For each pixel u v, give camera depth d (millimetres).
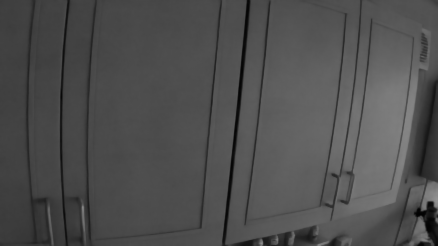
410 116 1214
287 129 926
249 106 855
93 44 652
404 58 1127
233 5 777
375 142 1129
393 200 1279
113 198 741
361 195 1155
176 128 778
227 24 781
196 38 754
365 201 1177
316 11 893
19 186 636
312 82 934
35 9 580
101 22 652
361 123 1066
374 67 1050
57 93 641
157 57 723
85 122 680
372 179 1168
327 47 936
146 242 801
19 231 650
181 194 819
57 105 646
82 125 678
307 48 903
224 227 913
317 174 1019
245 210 919
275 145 918
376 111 1098
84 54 650
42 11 590
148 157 761
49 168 661
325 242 1470
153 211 793
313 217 1055
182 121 781
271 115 891
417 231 2134
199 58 768
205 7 747
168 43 727
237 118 854
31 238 666
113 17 661
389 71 1094
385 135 1151
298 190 995
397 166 1233
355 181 1119
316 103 957
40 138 641
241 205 908
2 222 628
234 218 907
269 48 844
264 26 827
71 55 638
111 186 734
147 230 796
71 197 695
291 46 877
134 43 693
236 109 862
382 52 1058
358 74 1018
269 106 883
